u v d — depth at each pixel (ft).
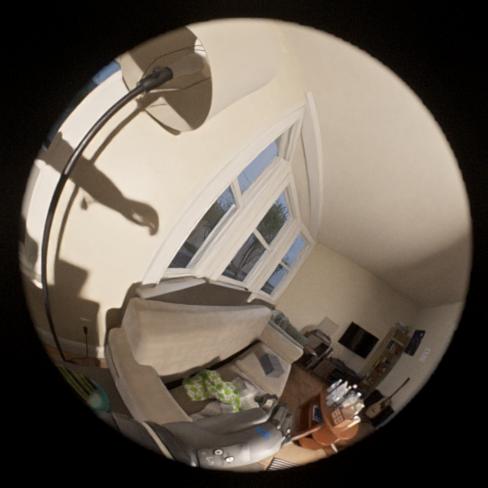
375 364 3.769
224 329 2.295
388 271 5.474
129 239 1.263
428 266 2.163
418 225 2.109
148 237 1.456
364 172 2.982
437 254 1.455
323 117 2.370
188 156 1.332
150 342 0.996
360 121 1.652
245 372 2.650
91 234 0.841
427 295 2.533
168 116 0.733
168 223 1.607
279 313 7.332
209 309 2.474
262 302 8.853
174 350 1.303
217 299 5.789
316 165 3.956
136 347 0.920
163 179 1.272
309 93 1.755
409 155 1.106
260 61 0.256
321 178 4.610
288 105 1.764
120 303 1.396
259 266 7.479
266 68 0.334
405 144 0.998
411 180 1.545
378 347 4.672
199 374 1.939
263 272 8.062
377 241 4.862
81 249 0.765
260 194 4.111
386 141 1.488
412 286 3.824
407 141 0.872
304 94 1.771
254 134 1.794
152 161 1.067
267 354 3.432
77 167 0.420
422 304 3.157
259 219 5.068
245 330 3.258
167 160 1.184
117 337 0.938
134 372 0.698
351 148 2.655
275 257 8.241
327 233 8.249
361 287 7.474
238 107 1.299
